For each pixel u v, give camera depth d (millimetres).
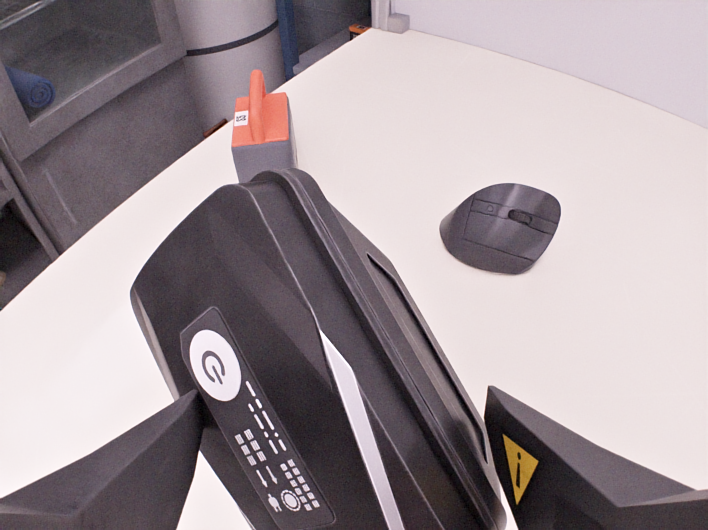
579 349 394
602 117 619
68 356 402
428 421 103
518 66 710
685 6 520
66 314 432
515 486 102
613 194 517
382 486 96
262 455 109
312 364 98
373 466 96
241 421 111
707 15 510
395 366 105
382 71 700
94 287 453
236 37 1503
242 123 468
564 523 82
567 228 485
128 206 527
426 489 96
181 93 1343
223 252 105
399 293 130
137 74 1161
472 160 557
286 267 100
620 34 604
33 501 66
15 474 328
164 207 523
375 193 524
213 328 109
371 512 97
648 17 562
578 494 78
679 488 69
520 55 721
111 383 385
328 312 101
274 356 102
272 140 450
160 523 92
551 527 87
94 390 380
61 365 396
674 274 441
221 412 114
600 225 486
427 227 490
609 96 657
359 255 118
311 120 619
